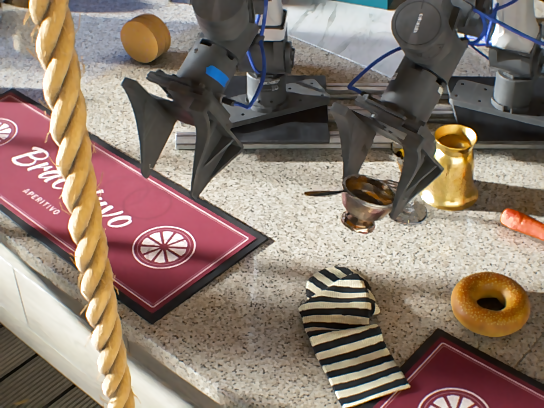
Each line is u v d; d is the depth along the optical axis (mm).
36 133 1514
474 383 1088
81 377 2238
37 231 1320
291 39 1754
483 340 1148
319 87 1549
